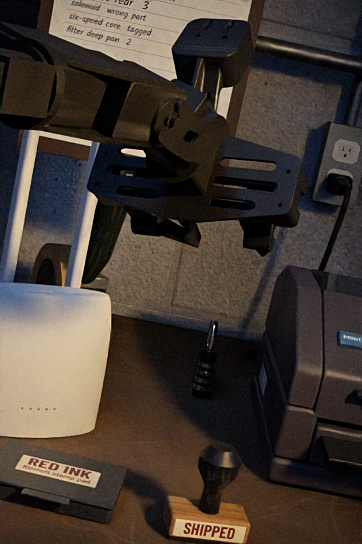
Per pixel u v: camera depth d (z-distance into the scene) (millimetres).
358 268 1412
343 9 1325
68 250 1231
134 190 716
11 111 478
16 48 508
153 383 1176
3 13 1325
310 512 934
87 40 1052
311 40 1338
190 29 700
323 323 991
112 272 1413
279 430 959
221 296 1422
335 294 1023
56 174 1379
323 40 1338
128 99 550
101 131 560
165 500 897
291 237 1401
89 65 521
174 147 600
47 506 833
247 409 1159
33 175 1379
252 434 1089
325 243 1403
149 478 933
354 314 1007
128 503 877
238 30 688
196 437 1049
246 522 836
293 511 929
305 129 1363
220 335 1418
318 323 987
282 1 1323
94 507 829
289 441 959
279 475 968
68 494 831
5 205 1389
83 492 840
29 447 902
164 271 1413
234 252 1406
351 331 988
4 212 1391
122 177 705
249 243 704
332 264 1411
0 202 1388
